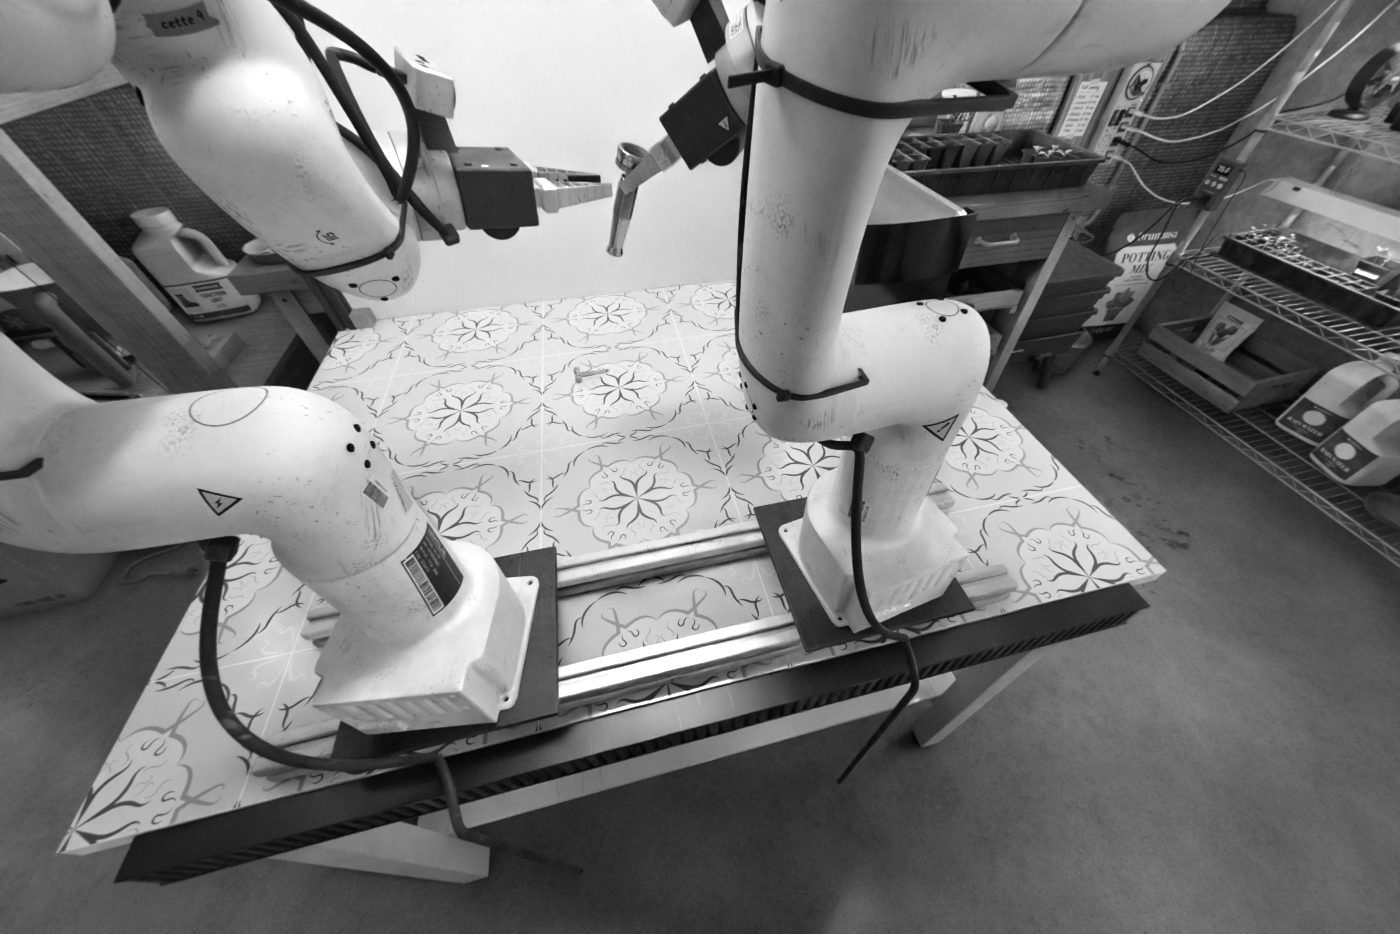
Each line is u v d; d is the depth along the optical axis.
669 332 0.887
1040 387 2.036
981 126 1.369
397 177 0.354
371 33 0.653
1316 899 0.946
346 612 0.331
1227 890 0.955
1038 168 1.102
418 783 0.411
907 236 0.572
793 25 0.158
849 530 0.440
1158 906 0.939
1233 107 1.801
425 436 0.698
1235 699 1.198
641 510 0.607
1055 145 1.232
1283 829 1.021
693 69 0.762
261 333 1.257
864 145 0.168
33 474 0.224
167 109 0.242
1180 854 0.993
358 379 0.789
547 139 0.781
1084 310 1.771
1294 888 0.957
